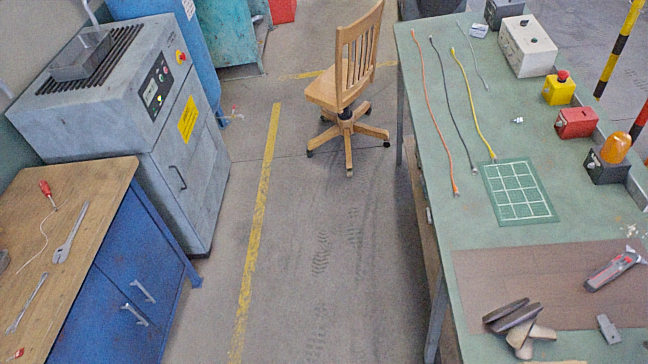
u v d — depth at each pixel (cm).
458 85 145.7
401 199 225.8
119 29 183.2
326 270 203.5
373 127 252.3
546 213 102.9
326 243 214.7
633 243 93.4
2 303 115.0
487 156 120.0
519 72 140.5
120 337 142.2
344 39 186.5
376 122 275.2
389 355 170.0
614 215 99.4
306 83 323.8
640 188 98.6
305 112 297.5
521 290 90.7
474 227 104.2
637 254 90.0
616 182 105.2
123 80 151.2
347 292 193.2
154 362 163.2
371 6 396.8
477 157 120.5
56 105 147.2
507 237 100.5
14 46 160.6
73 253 123.3
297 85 324.1
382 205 225.4
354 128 254.2
